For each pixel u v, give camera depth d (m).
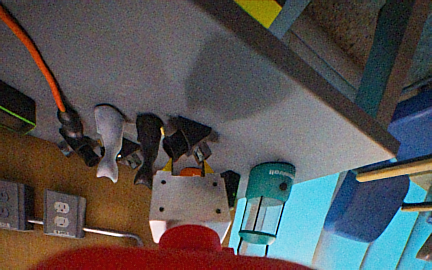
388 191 0.800
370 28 0.675
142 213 0.555
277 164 0.337
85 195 0.490
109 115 0.262
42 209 0.464
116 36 0.164
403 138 0.645
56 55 0.194
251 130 0.261
